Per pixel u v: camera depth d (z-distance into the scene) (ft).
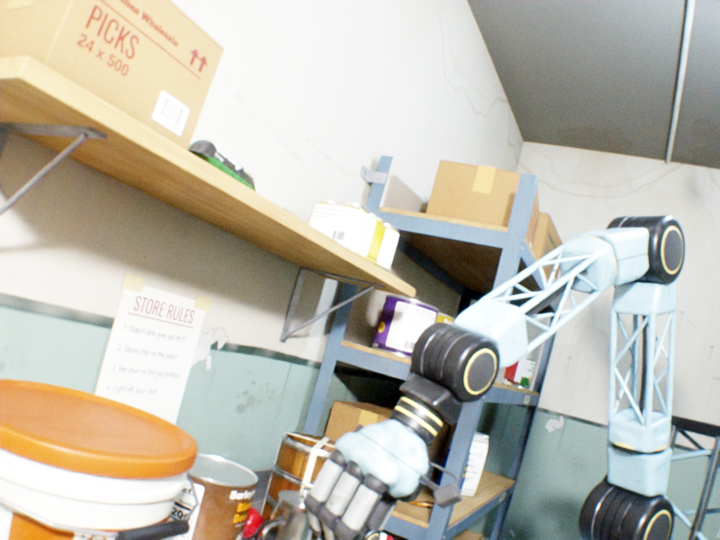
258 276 3.960
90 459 1.580
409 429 2.131
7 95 1.659
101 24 1.710
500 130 8.412
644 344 3.097
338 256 3.297
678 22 5.444
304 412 4.899
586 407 8.497
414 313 5.040
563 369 8.760
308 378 4.847
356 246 3.904
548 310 7.563
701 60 5.920
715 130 7.277
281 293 4.248
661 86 6.730
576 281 2.768
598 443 8.310
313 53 3.968
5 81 1.511
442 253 6.048
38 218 2.394
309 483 3.627
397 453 2.063
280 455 3.794
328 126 4.343
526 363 6.857
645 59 6.298
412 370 2.369
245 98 3.457
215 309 3.625
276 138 3.817
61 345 2.631
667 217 2.908
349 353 4.783
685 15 5.297
